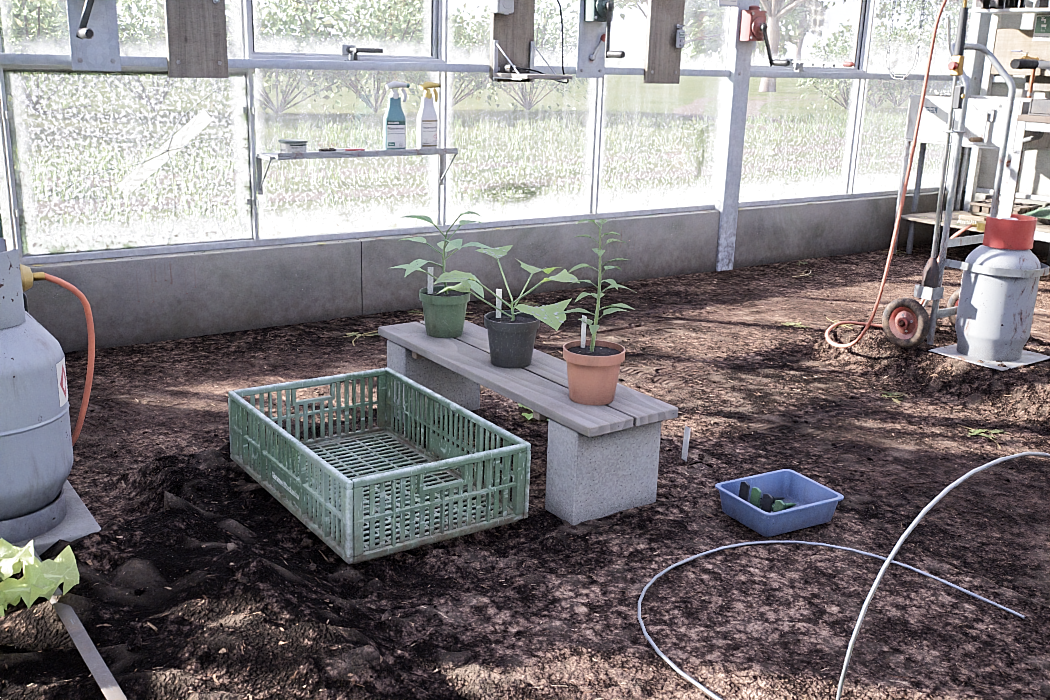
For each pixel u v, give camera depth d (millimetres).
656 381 3406
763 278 5051
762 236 5343
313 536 2034
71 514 2211
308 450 1989
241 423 2292
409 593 1852
